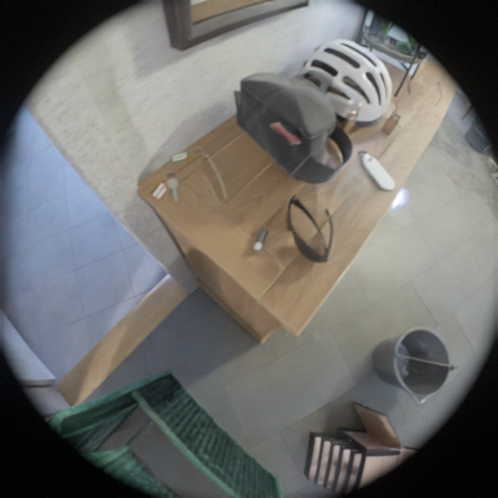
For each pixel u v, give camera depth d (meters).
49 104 0.258
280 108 0.418
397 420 0.999
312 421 1.007
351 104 0.542
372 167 0.527
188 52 0.387
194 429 0.799
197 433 0.794
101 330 1.148
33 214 1.422
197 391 1.052
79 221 1.405
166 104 0.431
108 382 1.048
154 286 1.252
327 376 1.090
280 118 0.428
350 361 1.119
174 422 0.742
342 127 0.560
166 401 0.821
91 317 1.172
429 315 1.215
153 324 1.164
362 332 1.177
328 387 1.069
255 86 0.441
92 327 1.151
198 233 0.453
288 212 0.432
